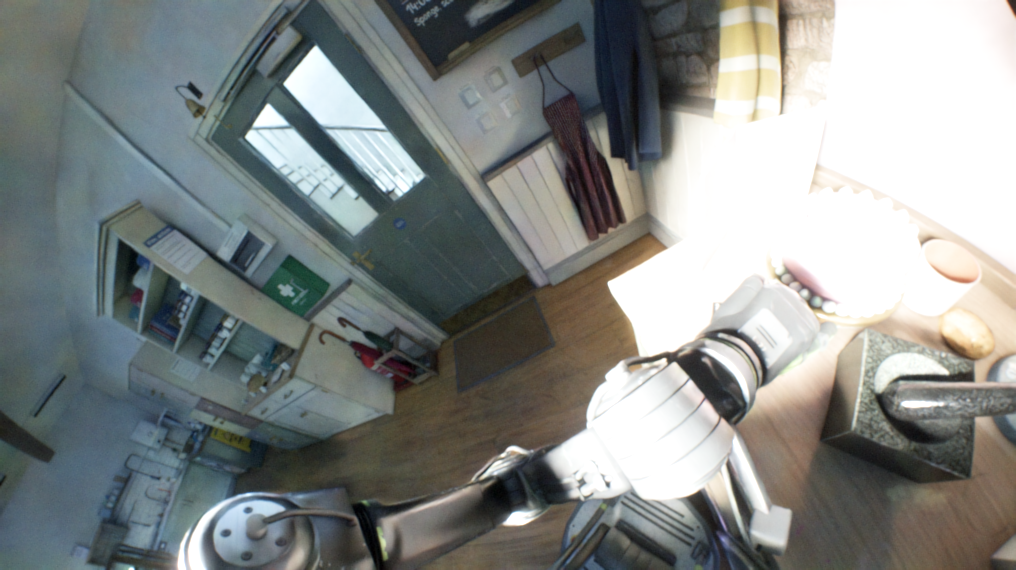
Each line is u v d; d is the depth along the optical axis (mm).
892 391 125
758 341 140
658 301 423
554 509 967
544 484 215
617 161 1254
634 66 685
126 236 719
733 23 301
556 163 1227
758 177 323
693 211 1020
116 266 846
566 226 1515
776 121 249
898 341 133
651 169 1170
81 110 445
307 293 1403
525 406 1374
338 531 149
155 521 1786
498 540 985
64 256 791
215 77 664
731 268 371
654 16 582
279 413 1657
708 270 396
